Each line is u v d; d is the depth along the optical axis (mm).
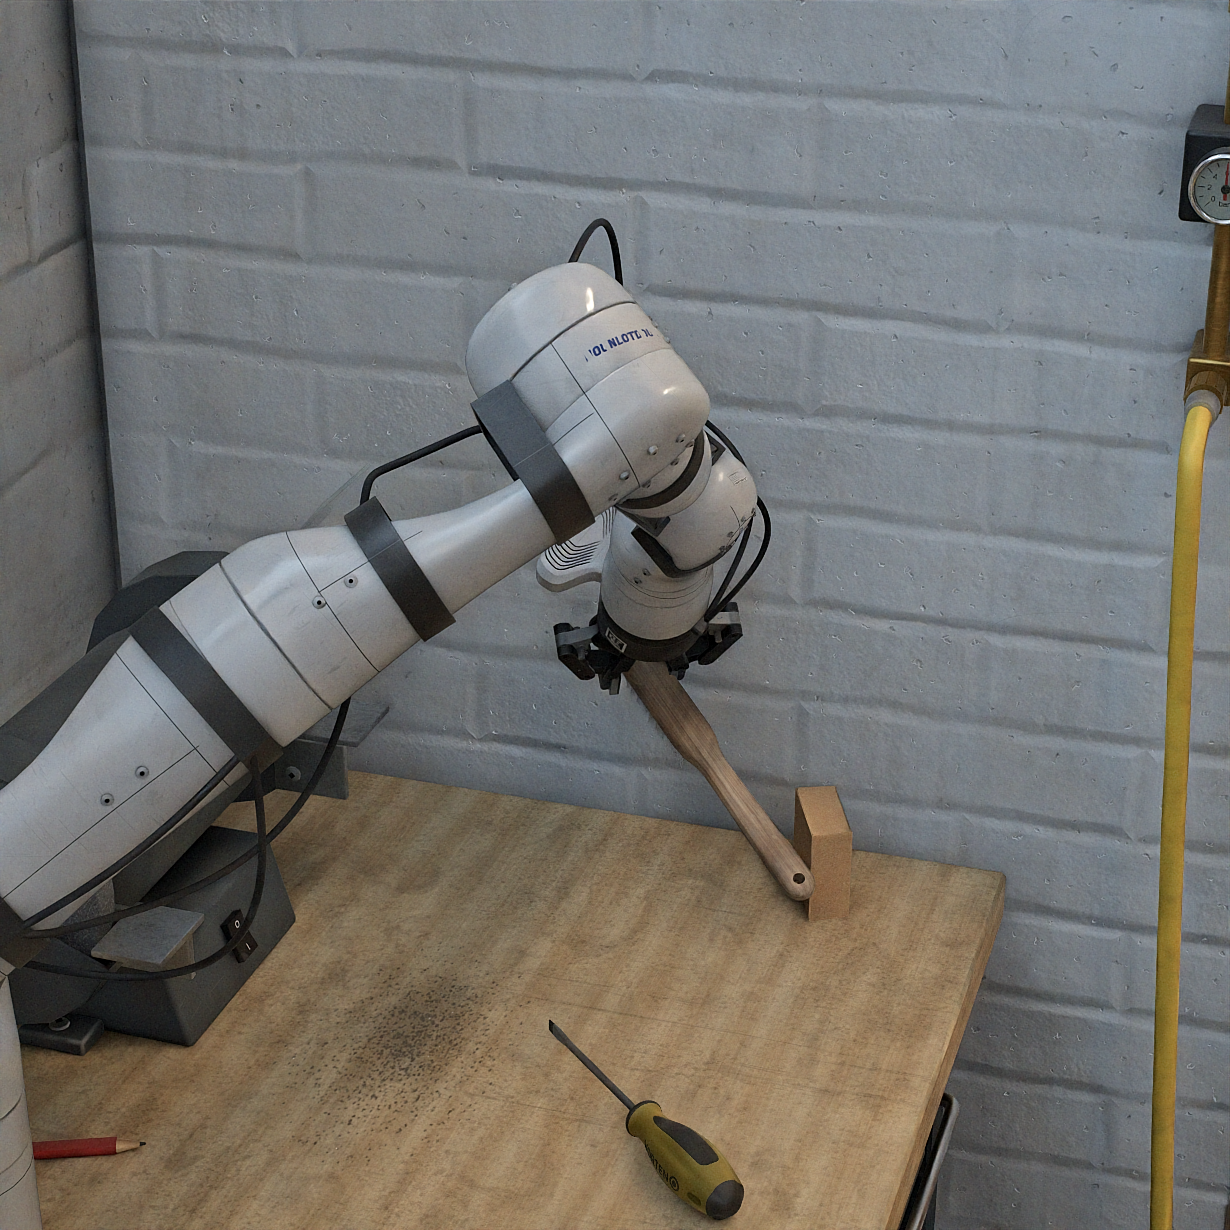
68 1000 1524
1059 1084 1959
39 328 1886
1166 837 1628
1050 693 1826
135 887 1579
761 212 1747
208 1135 1544
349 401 1910
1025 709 1838
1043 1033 1944
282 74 1818
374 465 1926
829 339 1769
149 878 1583
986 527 1790
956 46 1658
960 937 1756
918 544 1811
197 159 1867
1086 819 1858
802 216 1739
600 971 1716
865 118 1697
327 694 1195
